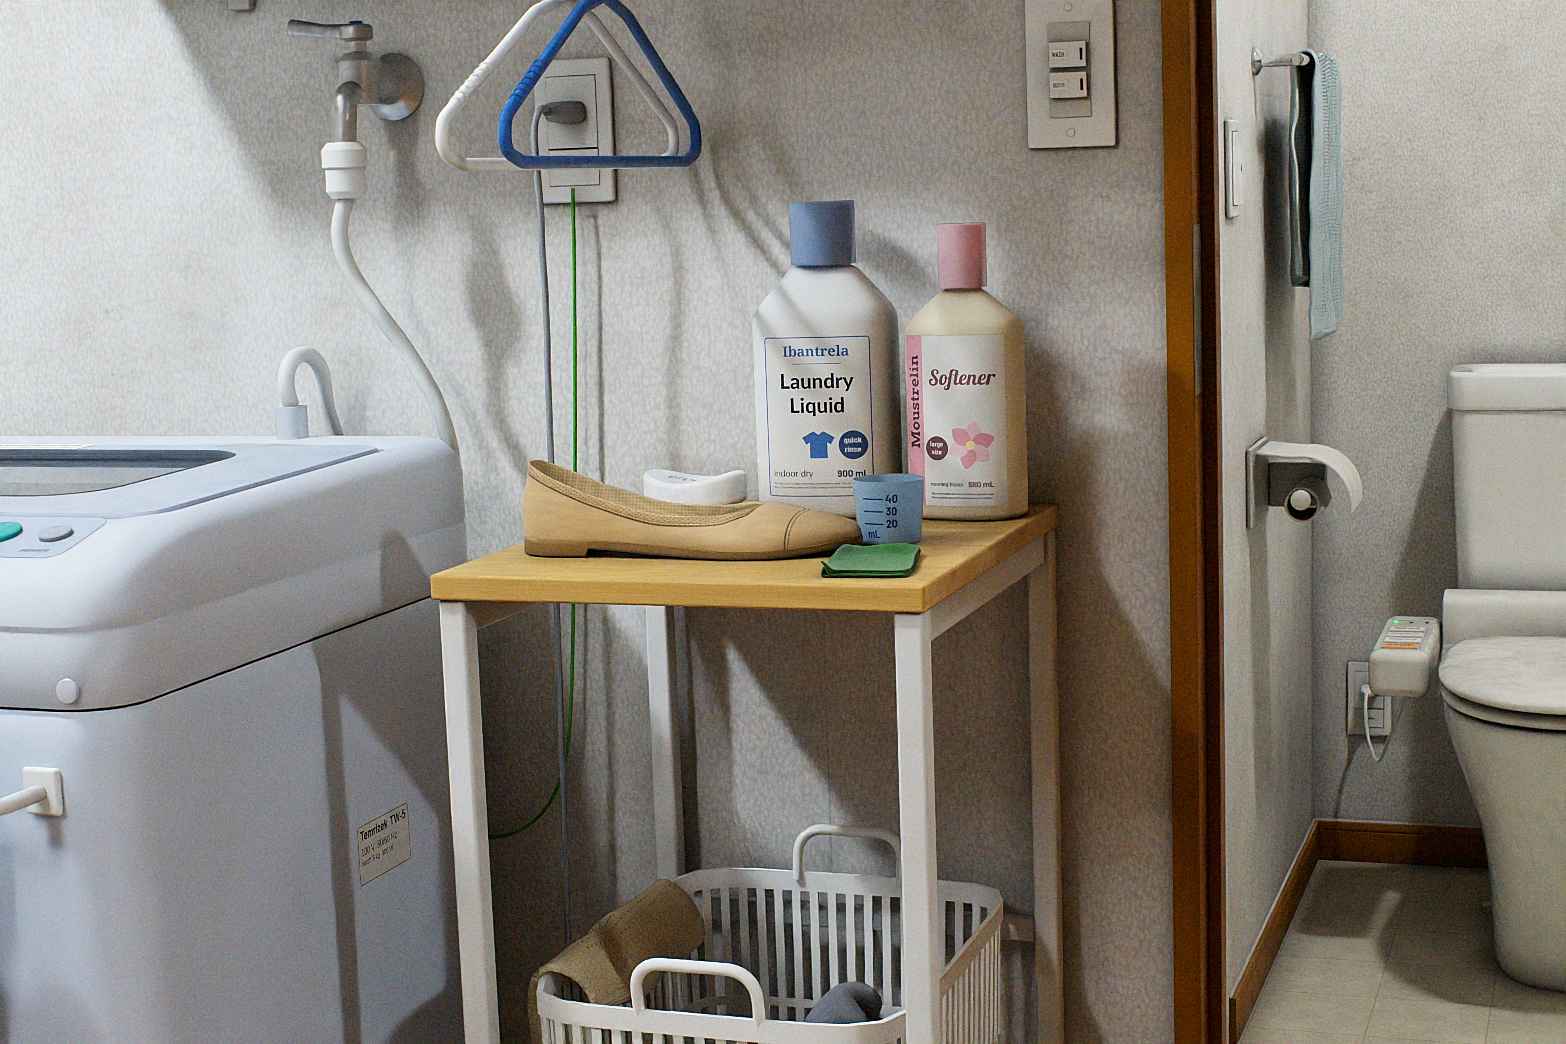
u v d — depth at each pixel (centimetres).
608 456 205.5
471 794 168.3
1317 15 372.1
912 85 192.0
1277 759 347.7
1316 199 321.8
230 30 211.7
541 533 172.1
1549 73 362.0
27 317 223.1
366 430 212.9
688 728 206.7
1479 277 369.8
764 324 185.6
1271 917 340.1
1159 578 191.2
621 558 170.6
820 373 184.6
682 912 194.6
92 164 218.4
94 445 203.6
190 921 162.1
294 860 174.9
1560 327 366.8
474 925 169.7
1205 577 192.9
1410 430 376.6
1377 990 327.1
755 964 207.8
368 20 207.1
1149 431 189.7
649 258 201.6
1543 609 348.8
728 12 196.2
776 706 203.7
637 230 201.6
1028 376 192.3
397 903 189.8
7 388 225.0
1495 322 369.9
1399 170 371.4
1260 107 323.6
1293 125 321.6
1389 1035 309.9
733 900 204.0
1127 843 195.2
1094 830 196.0
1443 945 344.8
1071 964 198.3
